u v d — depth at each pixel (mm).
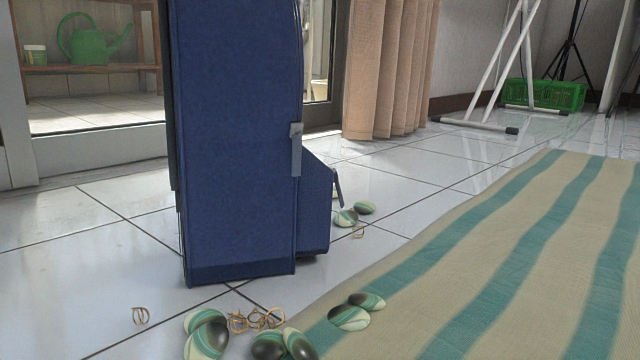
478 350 442
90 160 958
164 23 484
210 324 432
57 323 463
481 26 2150
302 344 409
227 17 454
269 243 547
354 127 1302
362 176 1024
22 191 828
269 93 476
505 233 726
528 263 629
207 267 532
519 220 784
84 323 465
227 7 457
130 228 697
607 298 548
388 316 488
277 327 472
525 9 1830
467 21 2022
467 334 467
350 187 942
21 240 642
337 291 532
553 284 575
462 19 1979
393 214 802
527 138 1556
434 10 1415
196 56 444
